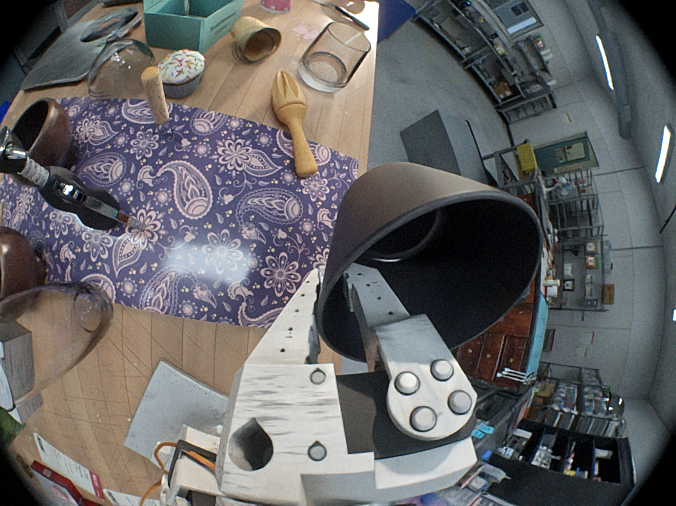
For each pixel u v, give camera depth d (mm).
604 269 1589
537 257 77
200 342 190
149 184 168
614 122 1180
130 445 116
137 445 121
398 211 62
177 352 177
